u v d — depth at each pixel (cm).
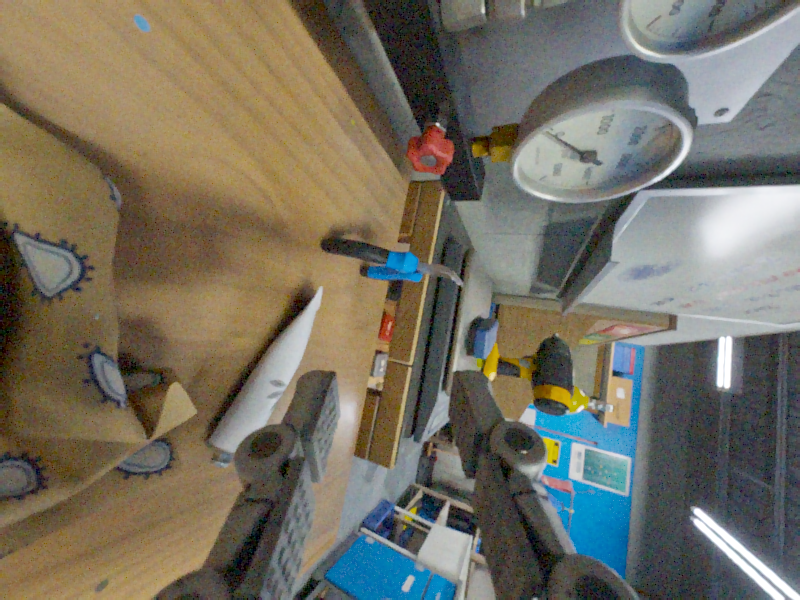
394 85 27.7
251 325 19.2
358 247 22.9
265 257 19.6
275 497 6.1
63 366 8.0
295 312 22.7
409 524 272.9
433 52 14.6
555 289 90.7
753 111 23.6
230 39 15.8
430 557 214.1
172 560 16.5
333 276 26.5
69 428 8.3
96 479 10.4
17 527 9.1
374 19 13.6
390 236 35.7
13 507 8.3
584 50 21.0
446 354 40.2
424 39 14.1
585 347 199.8
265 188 18.9
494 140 21.5
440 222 40.9
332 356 27.9
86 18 11.0
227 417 17.3
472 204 47.6
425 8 12.8
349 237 28.0
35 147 8.9
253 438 7.4
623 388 320.3
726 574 283.8
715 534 215.9
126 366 13.4
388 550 210.3
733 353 223.2
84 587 13.0
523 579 5.1
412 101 17.9
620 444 332.5
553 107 16.5
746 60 19.7
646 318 92.8
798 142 25.5
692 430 313.5
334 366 28.4
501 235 57.6
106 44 11.5
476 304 48.0
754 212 34.1
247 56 16.7
